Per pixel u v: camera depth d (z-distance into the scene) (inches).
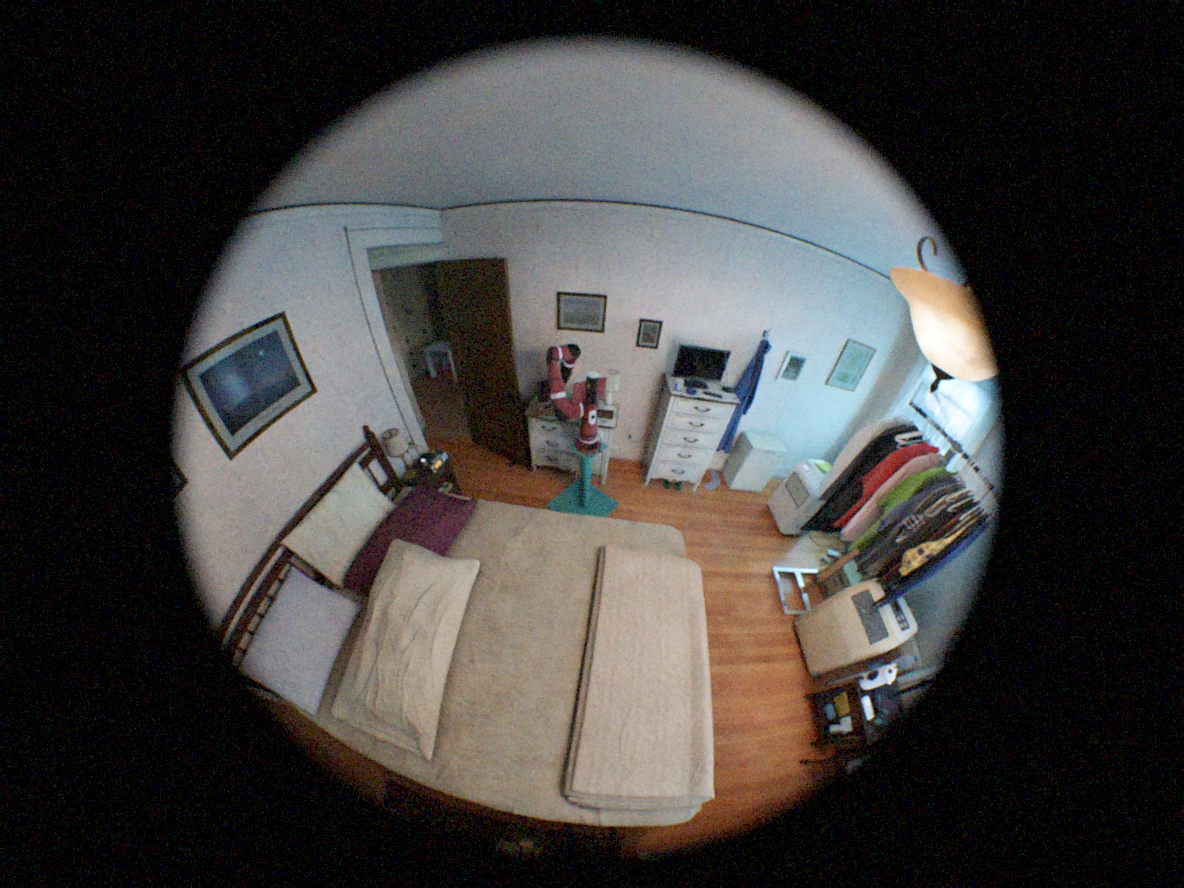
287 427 36.63
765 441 97.11
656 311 79.89
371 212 41.92
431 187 40.10
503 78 10.64
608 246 69.25
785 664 56.44
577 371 97.21
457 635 41.03
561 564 54.41
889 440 43.88
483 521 61.35
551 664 39.47
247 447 28.69
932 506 30.52
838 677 50.28
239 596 23.71
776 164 20.42
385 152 19.57
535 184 46.10
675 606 46.32
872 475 47.63
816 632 53.50
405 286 149.57
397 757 23.81
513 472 111.25
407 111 12.35
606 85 12.19
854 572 64.53
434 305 189.83
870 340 70.43
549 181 43.93
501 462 115.58
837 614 48.61
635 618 44.55
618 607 46.06
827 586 71.36
